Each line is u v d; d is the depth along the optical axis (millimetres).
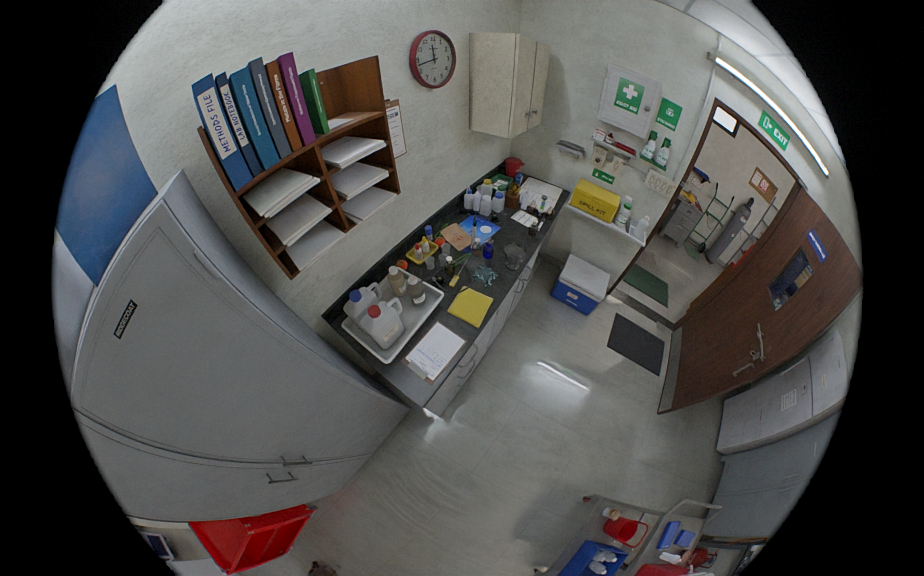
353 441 900
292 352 414
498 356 1804
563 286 1936
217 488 222
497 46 711
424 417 1525
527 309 2053
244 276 380
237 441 306
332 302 974
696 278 2215
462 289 1097
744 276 857
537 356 1789
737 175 1407
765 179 980
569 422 1446
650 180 1134
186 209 191
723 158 1471
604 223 1399
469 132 1196
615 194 1364
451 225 1329
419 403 803
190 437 179
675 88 629
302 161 512
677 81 585
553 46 916
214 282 219
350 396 709
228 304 251
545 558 766
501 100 936
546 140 1503
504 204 1511
